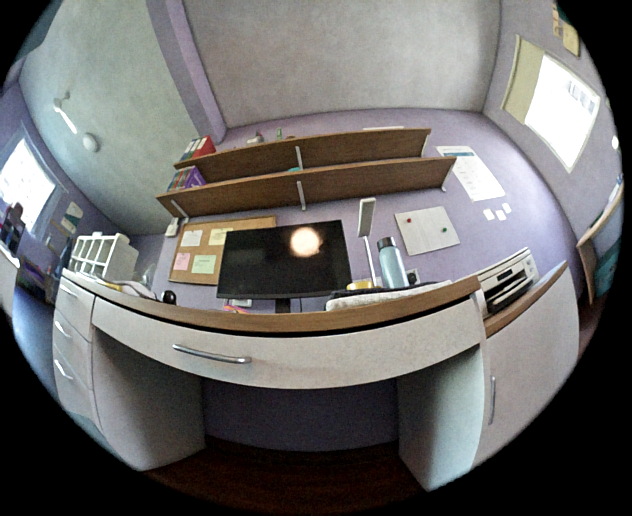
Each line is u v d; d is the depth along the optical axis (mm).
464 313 197
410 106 1803
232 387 536
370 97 1751
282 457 272
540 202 788
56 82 625
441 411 170
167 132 1877
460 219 905
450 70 1399
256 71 1511
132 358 296
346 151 1247
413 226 934
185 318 251
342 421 404
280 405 481
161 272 942
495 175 1056
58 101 814
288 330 235
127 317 244
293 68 1517
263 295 649
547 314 143
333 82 1635
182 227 1130
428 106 1780
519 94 975
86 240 1577
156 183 2494
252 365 203
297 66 1503
